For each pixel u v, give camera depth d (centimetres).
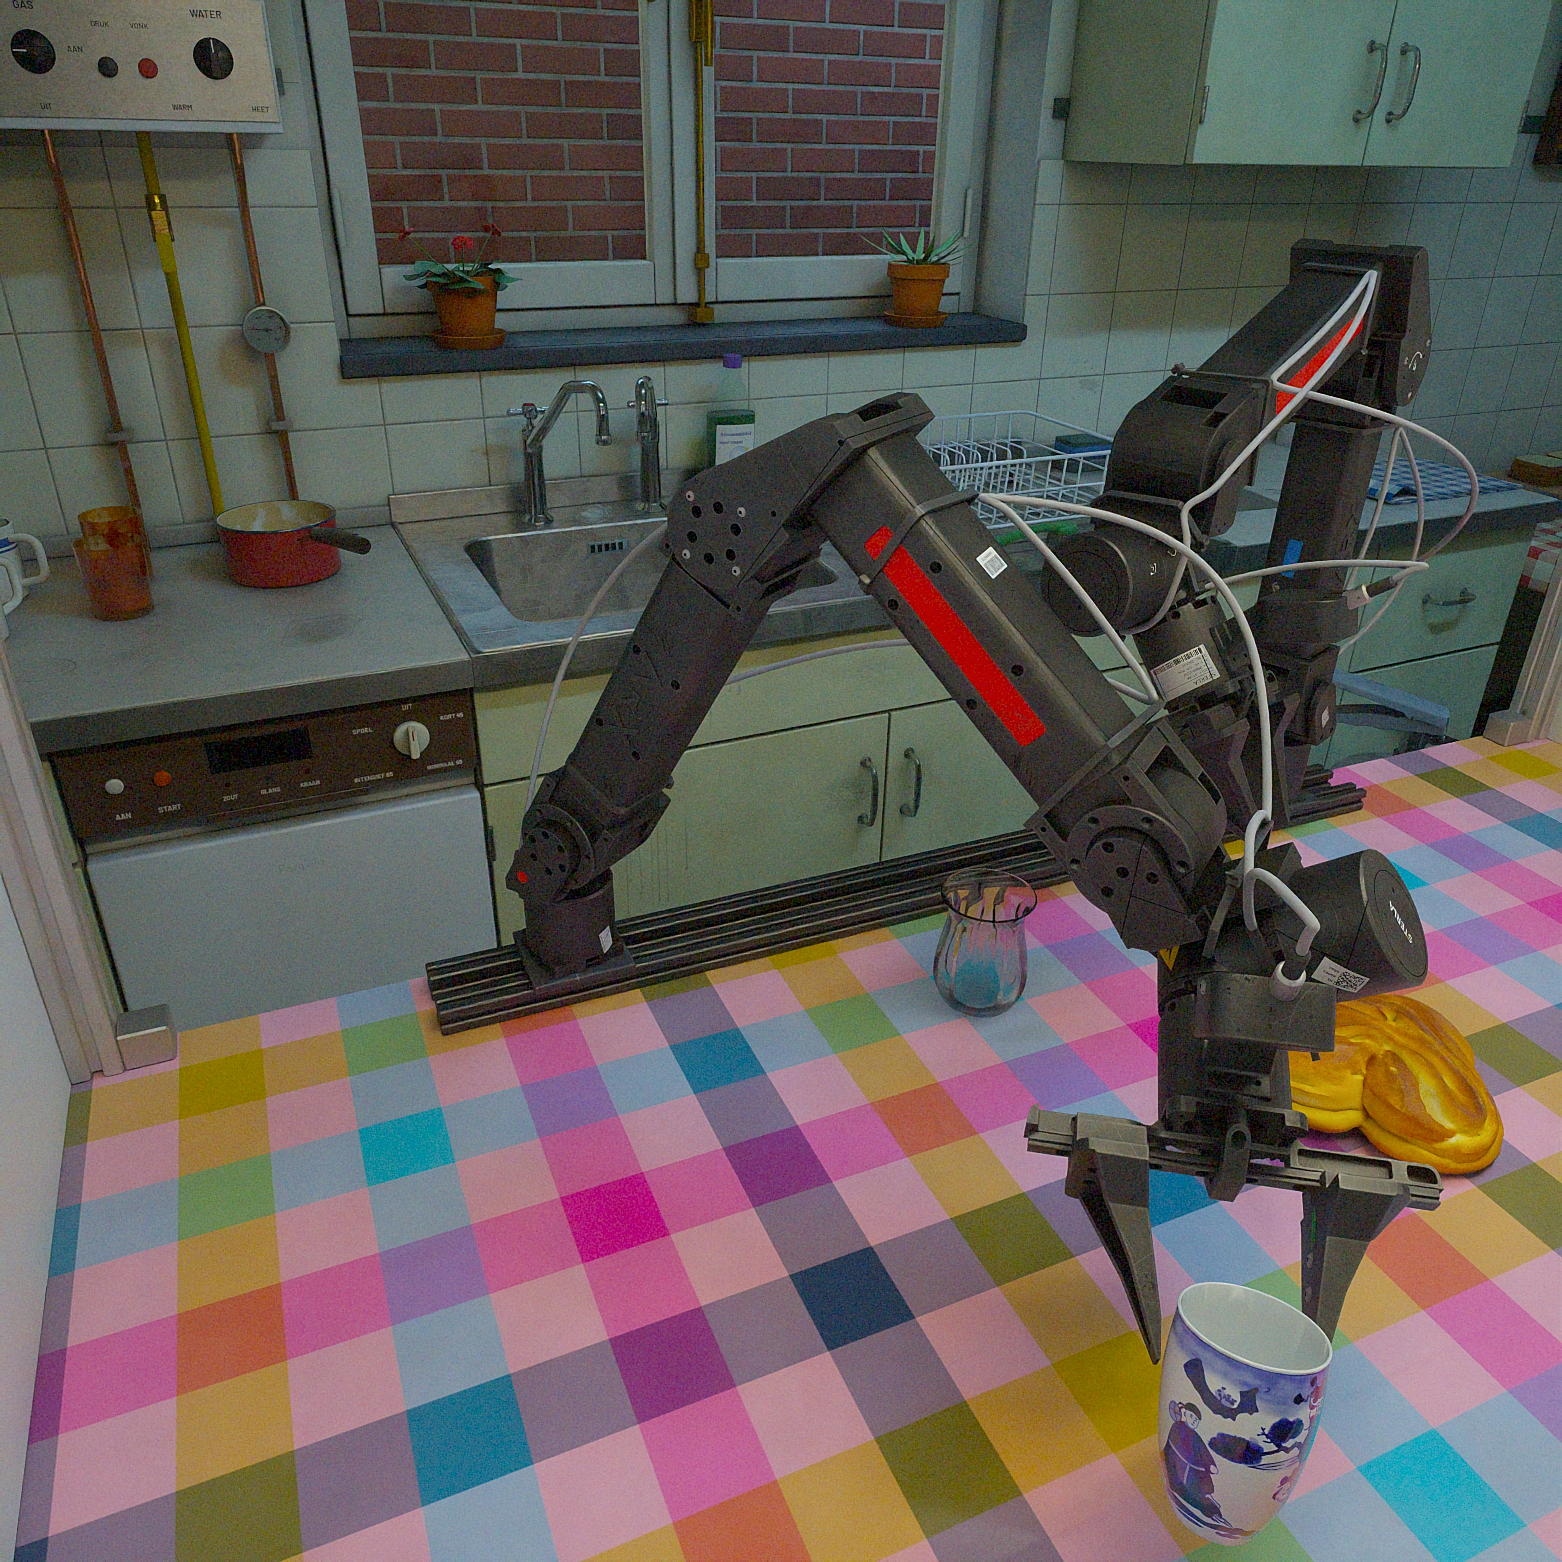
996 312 228.3
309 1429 55.7
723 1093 75.7
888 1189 69.0
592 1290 62.6
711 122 199.1
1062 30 202.0
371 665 139.2
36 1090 67.2
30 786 66.6
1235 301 240.2
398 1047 78.9
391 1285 62.7
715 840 171.9
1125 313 230.5
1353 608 70.0
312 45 172.0
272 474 179.3
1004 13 210.7
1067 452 225.6
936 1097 75.7
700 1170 70.0
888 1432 56.1
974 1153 71.6
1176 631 74.9
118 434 165.8
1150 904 54.9
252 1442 55.1
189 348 165.1
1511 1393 58.4
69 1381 57.6
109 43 134.1
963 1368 59.1
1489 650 230.2
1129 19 191.8
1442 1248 66.1
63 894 69.8
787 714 167.8
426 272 184.2
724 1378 58.4
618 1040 79.9
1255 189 230.8
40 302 158.6
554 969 80.9
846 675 169.2
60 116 135.0
